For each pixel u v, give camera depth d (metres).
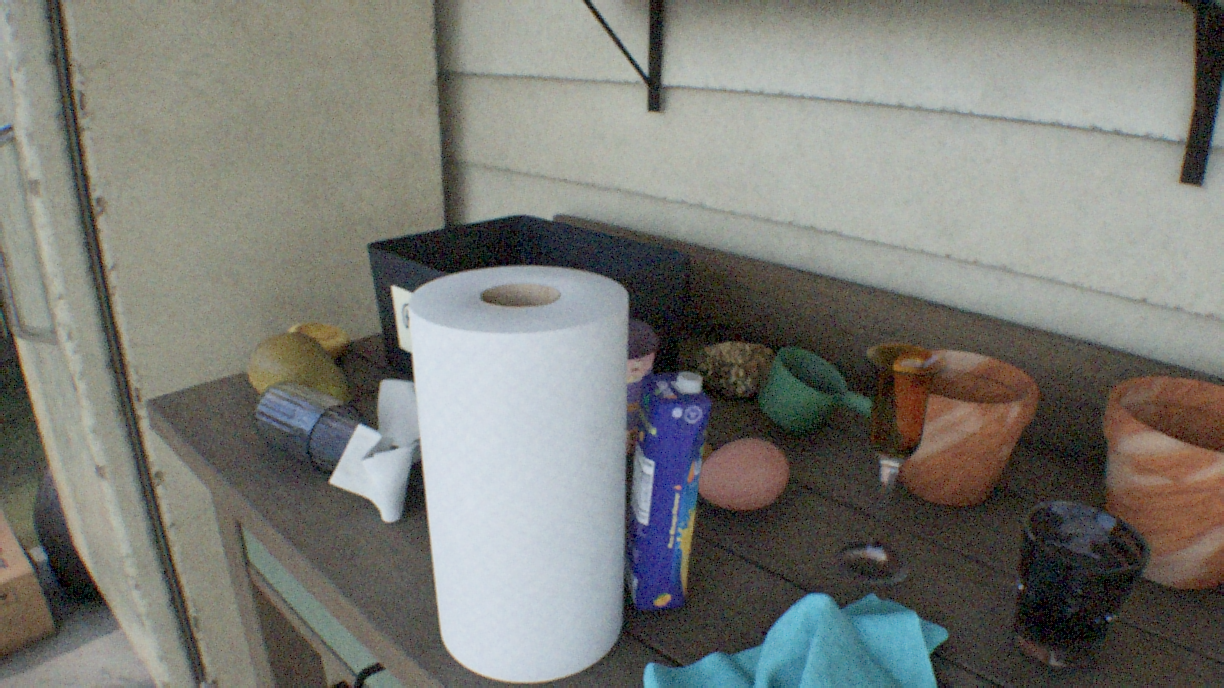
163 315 1.072
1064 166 0.741
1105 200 0.721
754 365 0.884
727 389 0.880
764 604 0.564
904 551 0.622
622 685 0.491
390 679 0.668
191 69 1.009
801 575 0.595
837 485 0.716
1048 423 0.783
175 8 0.971
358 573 0.589
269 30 1.069
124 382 1.074
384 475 0.640
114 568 1.221
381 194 1.271
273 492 0.689
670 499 0.518
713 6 0.968
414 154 1.294
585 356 0.425
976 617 0.547
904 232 0.870
